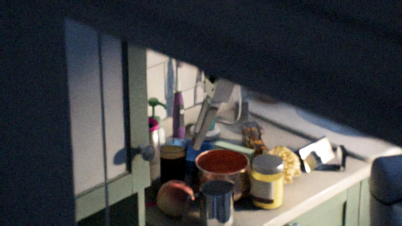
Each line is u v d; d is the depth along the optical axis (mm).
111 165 2320
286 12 352
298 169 2750
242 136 2858
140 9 410
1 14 620
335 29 341
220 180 2525
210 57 391
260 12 360
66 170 709
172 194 2518
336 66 348
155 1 397
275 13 356
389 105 346
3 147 650
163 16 401
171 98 2884
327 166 2763
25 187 689
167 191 2523
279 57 367
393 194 2119
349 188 2777
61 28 678
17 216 675
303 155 2736
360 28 335
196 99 2954
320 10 345
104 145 902
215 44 391
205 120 2499
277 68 374
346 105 355
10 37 645
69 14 440
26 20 649
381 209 2147
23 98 666
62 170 707
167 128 2888
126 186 2360
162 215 2563
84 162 2261
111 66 2231
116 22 420
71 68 2157
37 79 669
